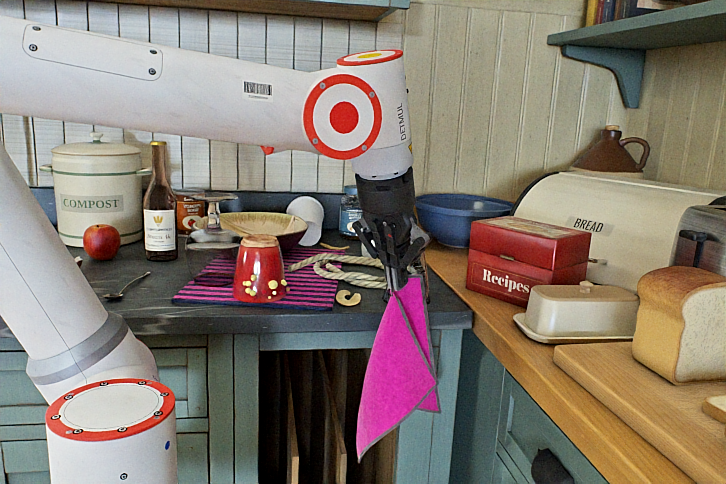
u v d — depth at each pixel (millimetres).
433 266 1217
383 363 834
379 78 677
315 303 949
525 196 1315
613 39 1343
